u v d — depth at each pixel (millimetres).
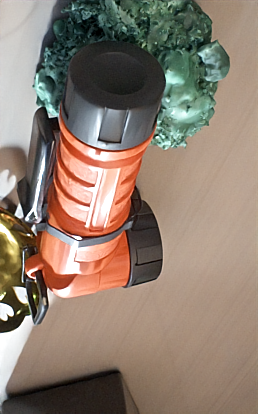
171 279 394
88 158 255
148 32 259
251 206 363
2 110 309
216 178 348
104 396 428
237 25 294
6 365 430
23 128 317
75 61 241
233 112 323
